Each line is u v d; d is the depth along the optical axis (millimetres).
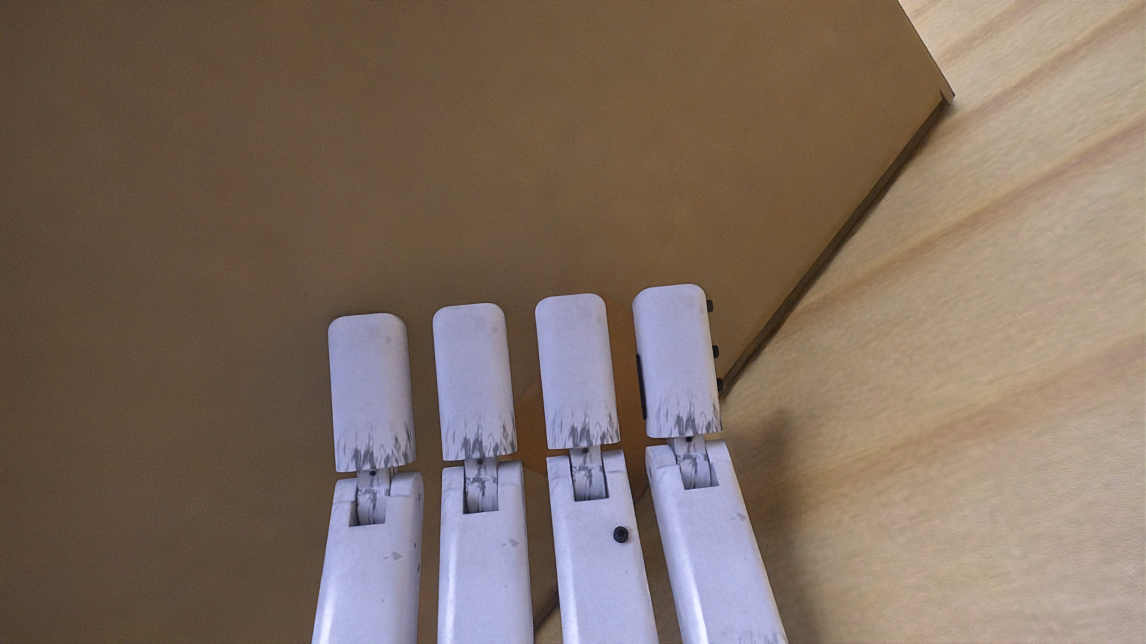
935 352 131
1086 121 133
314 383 126
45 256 103
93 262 106
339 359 110
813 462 140
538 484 156
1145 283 109
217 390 120
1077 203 125
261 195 111
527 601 97
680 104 133
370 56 109
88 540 122
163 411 118
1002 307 125
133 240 107
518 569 99
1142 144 121
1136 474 96
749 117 140
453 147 120
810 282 169
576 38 121
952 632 103
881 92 151
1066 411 108
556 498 107
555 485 109
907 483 122
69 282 106
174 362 116
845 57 144
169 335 114
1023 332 120
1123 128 126
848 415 139
